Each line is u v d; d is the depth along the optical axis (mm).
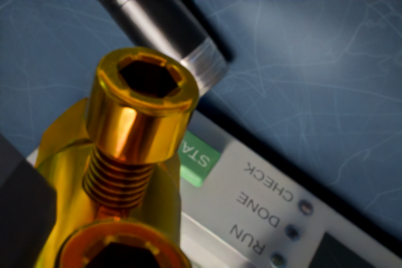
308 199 263
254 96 265
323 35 231
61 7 285
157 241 54
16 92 341
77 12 282
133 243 54
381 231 277
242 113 274
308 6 226
